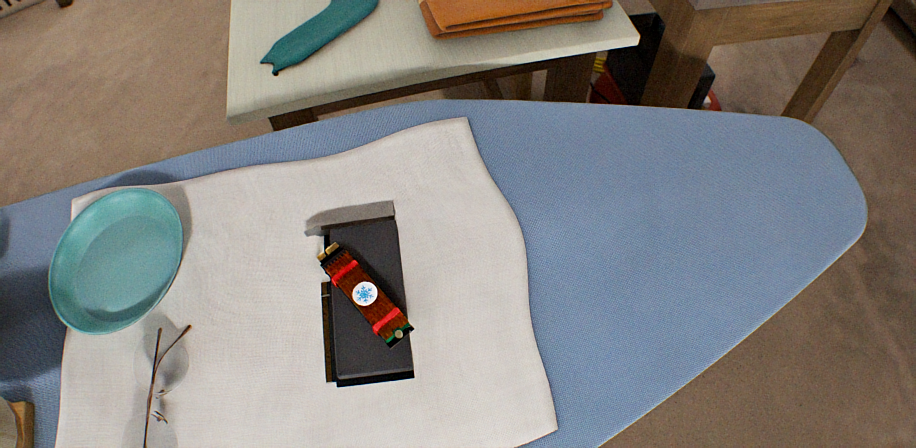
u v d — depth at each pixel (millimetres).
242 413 397
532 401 395
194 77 1851
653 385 398
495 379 405
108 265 460
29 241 485
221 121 1734
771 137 511
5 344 429
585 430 384
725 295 431
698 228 463
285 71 718
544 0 712
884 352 1245
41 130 1780
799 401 1206
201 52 1917
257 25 772
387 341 399
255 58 735
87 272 457
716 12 770
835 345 1269
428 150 512
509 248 459
